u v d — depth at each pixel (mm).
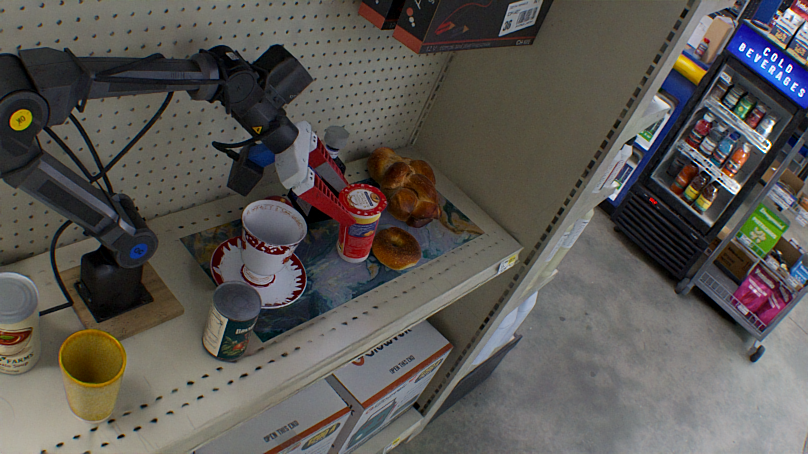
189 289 948
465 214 1392
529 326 2471
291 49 1006
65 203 663
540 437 2053
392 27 1035
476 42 1090
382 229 1236
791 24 2406
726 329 3026
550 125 1286
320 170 929
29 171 595
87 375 744
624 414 2282
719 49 2866
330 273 1091
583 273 2900
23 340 687
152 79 621
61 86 546
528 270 1408
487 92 1362
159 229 1011
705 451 2277
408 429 1693
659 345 2700
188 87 691
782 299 2847
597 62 1182
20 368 715
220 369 884
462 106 1414
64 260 884
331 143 1087
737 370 2786
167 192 1016
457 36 1033
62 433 694
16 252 839
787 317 3411
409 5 969
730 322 3094
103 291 804
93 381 753
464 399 2065
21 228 820
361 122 1310
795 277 2737
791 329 3320
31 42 653
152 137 910
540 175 1332
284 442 1201
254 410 873
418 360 1502
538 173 1334
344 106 1225
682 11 1044
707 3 1048
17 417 679
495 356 1975
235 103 754
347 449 1506
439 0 932
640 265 3160
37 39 656
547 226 1351
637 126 1343
